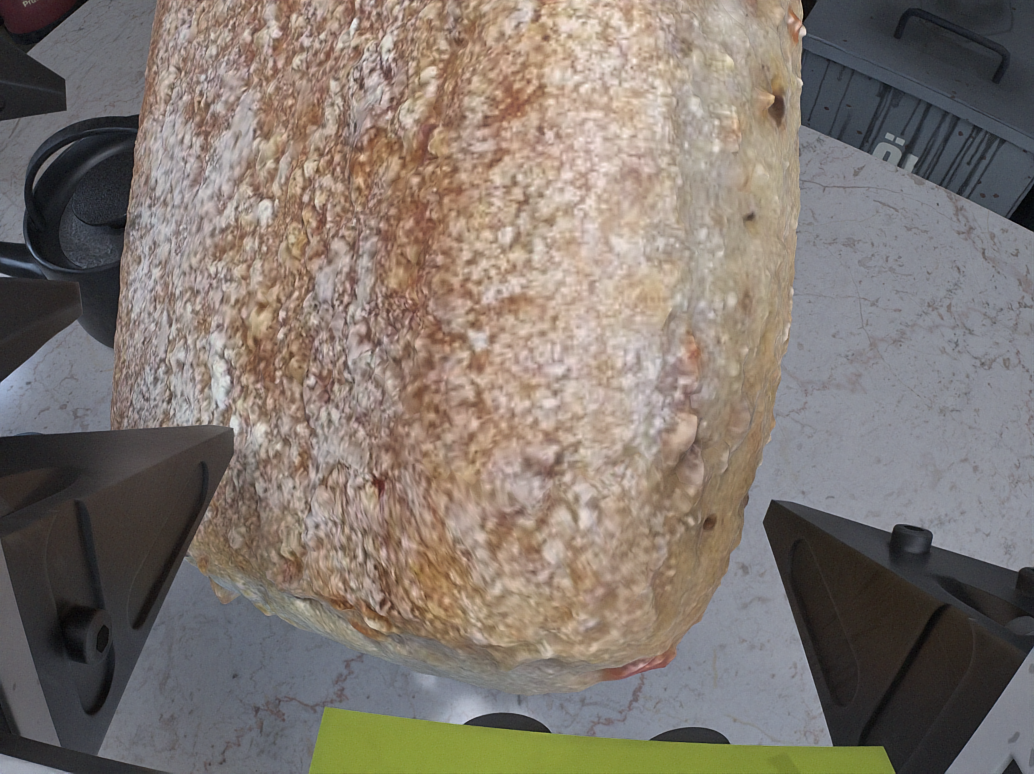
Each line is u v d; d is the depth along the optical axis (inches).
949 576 3.40
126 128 16.07
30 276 18.44
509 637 3.84
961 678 2.75
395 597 4.09
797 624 4.25
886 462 17.06
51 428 18.78
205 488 4.28
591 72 3.58
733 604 15.84
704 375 3.76
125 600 3.20
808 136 21.84
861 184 20.90
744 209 3.91
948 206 20.42
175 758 14.90
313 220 4.72
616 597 3.73
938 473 16.83
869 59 28.59
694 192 3.71
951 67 28.27
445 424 3.83
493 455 3.69
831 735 3.61
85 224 18.19
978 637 2.67
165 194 6.14
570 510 3.64
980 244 19.75
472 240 3.78
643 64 3.56
